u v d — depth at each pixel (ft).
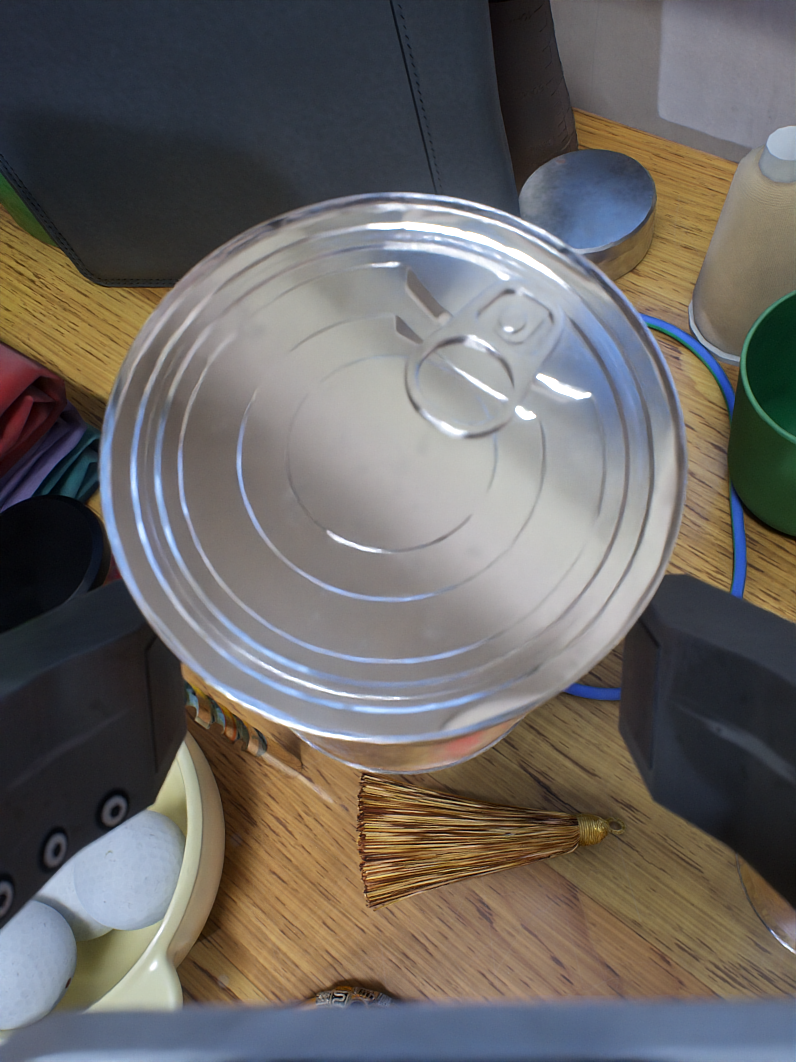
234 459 0.399
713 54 1.640
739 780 0.359
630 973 1.130
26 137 1.484
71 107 1.407
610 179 1.552
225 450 0.400
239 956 1.236
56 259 1.904
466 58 1.207
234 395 0.408
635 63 1.764
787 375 1.304
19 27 1.289
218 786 1.344
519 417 0.401
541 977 1.149
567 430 0.398
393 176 1.415
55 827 0.355
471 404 0.403
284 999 1.201
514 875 1.206
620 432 0.397
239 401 0.407
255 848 1.293
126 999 1.035
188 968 1.243
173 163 1.475
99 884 1.060
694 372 1.471
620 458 0.394
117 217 1.622
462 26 1.167
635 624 0.425
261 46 1.244
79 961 1.236
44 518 1.291
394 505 0.390
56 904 1.145
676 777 0.388
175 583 0.382
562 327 0.408
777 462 1.131
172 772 1.311
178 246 1.664
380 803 1.190
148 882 1.066
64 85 1.369
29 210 1.680
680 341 1.489
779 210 1.204
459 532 0.387
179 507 0.393
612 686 1.285
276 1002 1.201
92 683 0.366
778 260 1.271
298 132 1.369
